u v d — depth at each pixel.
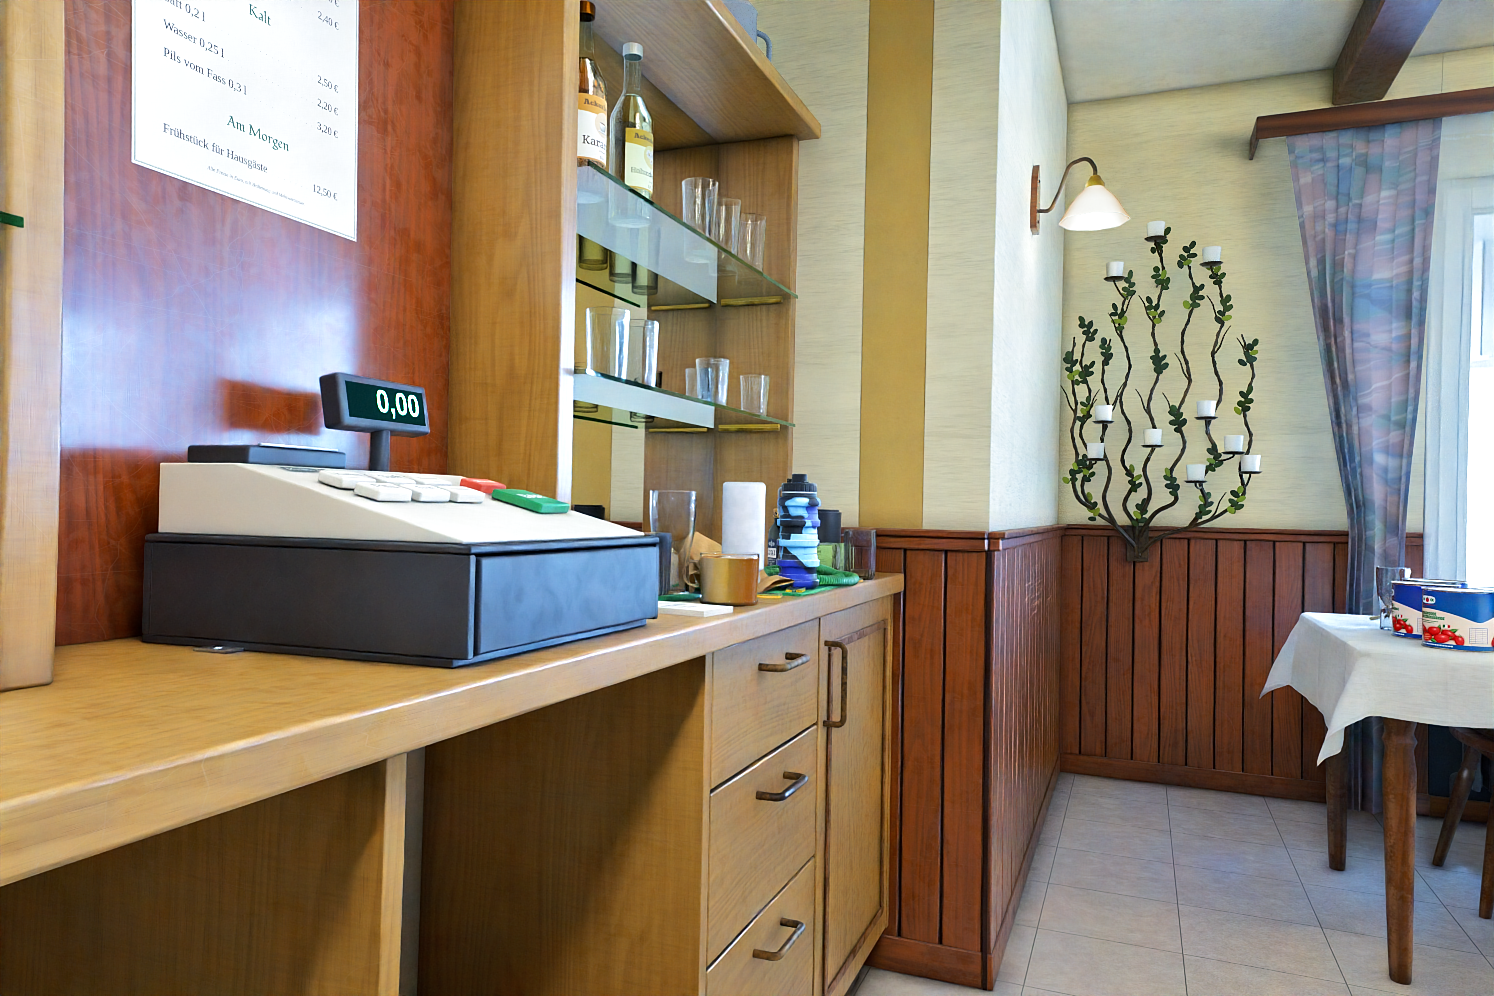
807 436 2.400
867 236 2.353
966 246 2.269
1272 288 3.838
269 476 0.943
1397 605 2.549
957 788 2.243
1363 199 3.580
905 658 2.289
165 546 0.975
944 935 2.249
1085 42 3.582
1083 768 4.036
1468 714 2.214
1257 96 3.869
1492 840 2.747
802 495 1.692
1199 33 3.513
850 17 2.376
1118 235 4.037
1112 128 4.053
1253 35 3.528
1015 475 2.690
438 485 1.082
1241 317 3.874
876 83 2.351
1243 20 3.423
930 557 2.271
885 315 2.335
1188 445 3.933
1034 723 3.103
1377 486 3.536
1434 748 3.634
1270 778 3.799
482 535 0.906
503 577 0.889
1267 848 3.216
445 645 0.856
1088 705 4.036
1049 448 3.671
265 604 0.929
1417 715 2.240
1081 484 3.883
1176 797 3.757
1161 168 3.985
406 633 0.871
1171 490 3.777
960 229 2.275
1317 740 3.750
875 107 2.351
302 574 0.914
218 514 0.965
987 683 2.217
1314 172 3.630
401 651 0.873
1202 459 3.915
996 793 2.275
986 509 2.245
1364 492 3.561
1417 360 3.523
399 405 1.226
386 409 1.203
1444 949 2.517
